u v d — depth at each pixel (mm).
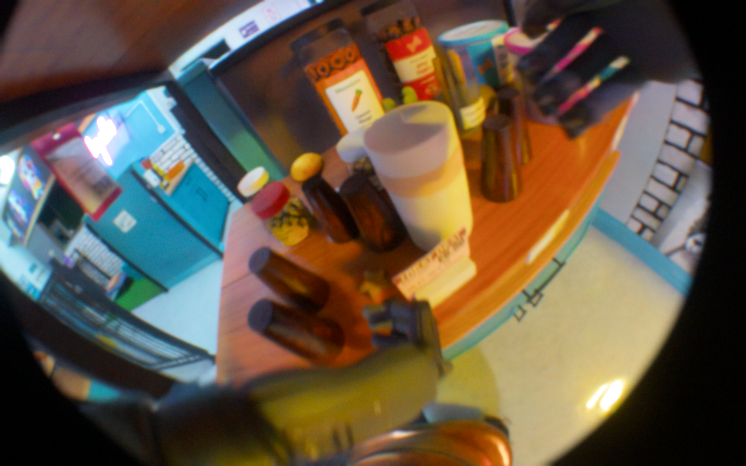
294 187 479
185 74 426
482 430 276
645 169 365
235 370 191
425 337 84
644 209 395
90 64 130
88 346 53
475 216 230
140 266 1707
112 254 2514
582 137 210
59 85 103
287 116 559
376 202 227
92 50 117
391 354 72
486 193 233
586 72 59
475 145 316
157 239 1670
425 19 551
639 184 403
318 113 581
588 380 273
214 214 2293
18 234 1464
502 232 198
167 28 209
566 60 185
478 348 637
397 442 296
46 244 1881
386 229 238
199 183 2340
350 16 498
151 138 2229
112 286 2304
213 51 5561
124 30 138
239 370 190
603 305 433
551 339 492
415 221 198
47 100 88
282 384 55
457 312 163
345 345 182
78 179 180
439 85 324
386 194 332
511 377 474
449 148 154
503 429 282
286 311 156
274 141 575
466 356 636
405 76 412
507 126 180
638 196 416
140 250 1646
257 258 203
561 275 650
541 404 322
